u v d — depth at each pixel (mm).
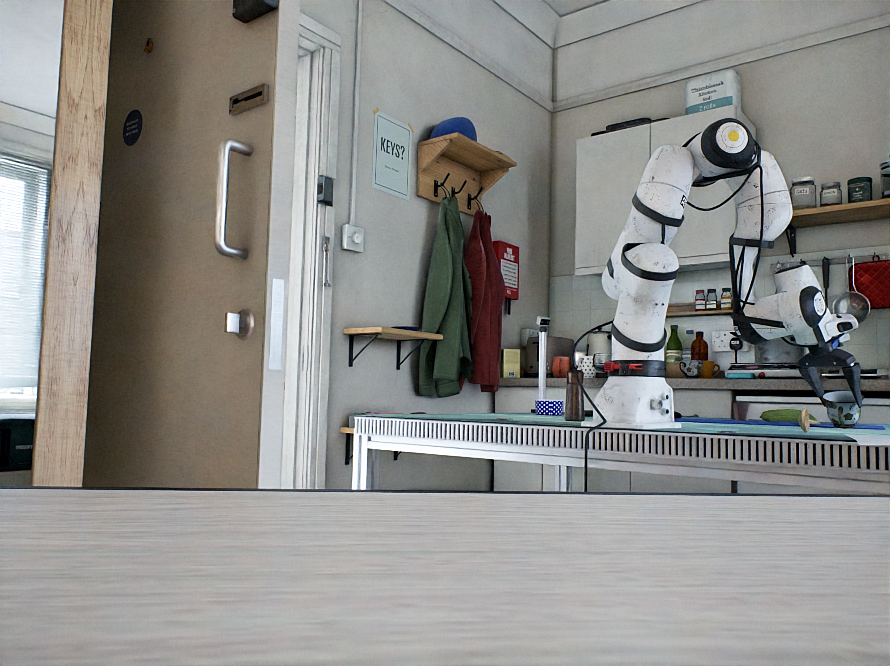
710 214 2813
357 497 390
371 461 1808
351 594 203
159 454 1306
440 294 2675
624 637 172
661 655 160
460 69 3036
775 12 3016
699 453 1248
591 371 2929
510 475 3048
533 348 3145
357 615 184
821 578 234
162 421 1309
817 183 2864
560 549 269
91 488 401
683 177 1523
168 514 324
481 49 3168
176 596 197
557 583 220
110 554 244
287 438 2358
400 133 2709
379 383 2576
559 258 3574
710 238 2805
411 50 2778
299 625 175
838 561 260
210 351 1231
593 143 3159
